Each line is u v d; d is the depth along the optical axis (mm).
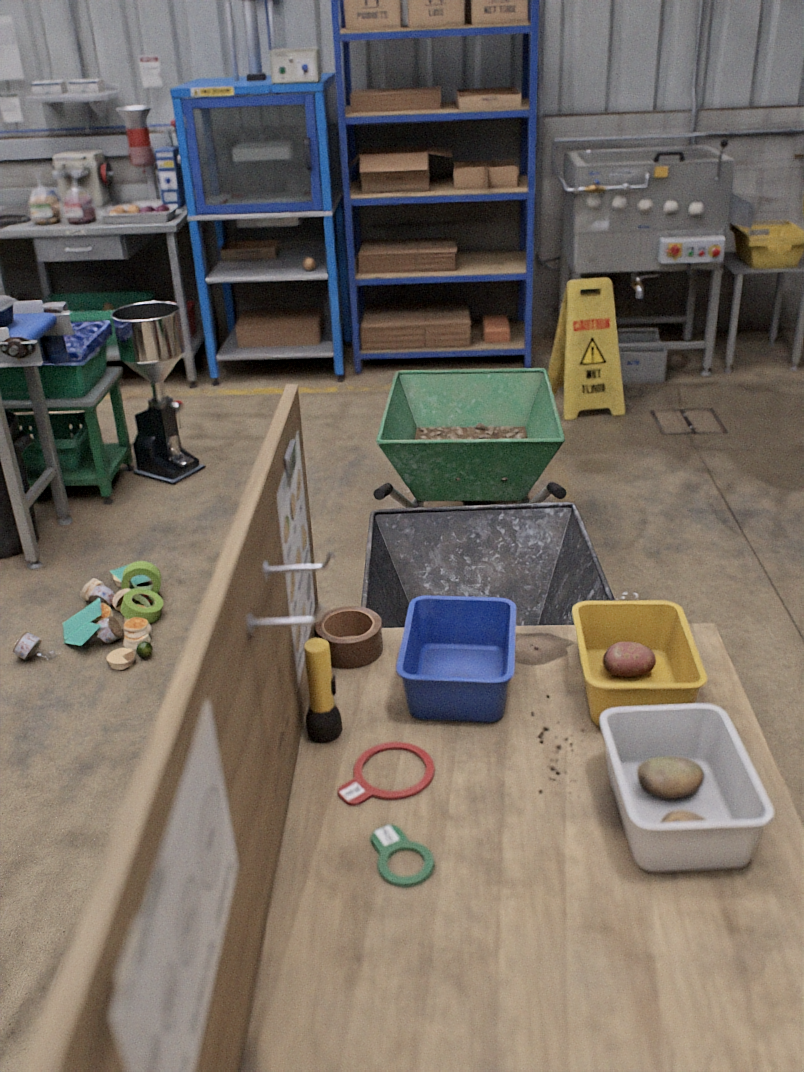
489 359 5504
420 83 5244
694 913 1095
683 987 1015
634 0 5003
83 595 3391
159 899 703
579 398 4673
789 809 1225
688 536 3663
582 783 1280
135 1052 644
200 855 819
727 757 1232
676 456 4283
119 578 3502
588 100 5230
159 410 4173
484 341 5408
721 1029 972
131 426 4851
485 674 1488
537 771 1303
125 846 652
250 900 1017
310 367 5514
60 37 5172
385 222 5504
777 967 1031
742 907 1099
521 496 3223
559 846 1188
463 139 5286
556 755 1329
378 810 1253
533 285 5642
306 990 1030
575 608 1486
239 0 5063
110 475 4081
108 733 2808
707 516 3793
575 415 4688
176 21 5144
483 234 5517
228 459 4453
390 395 3463
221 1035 881
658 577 3420
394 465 3152
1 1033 1997
